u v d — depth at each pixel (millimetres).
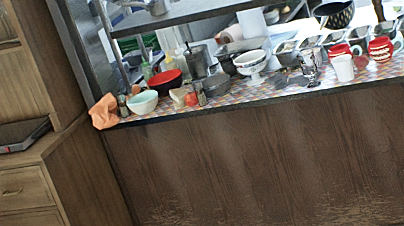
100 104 4009
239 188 4086
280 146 3904
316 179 3909
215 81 3950
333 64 3482
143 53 4483
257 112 3871
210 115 3970
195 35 7211
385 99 3617
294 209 4023
